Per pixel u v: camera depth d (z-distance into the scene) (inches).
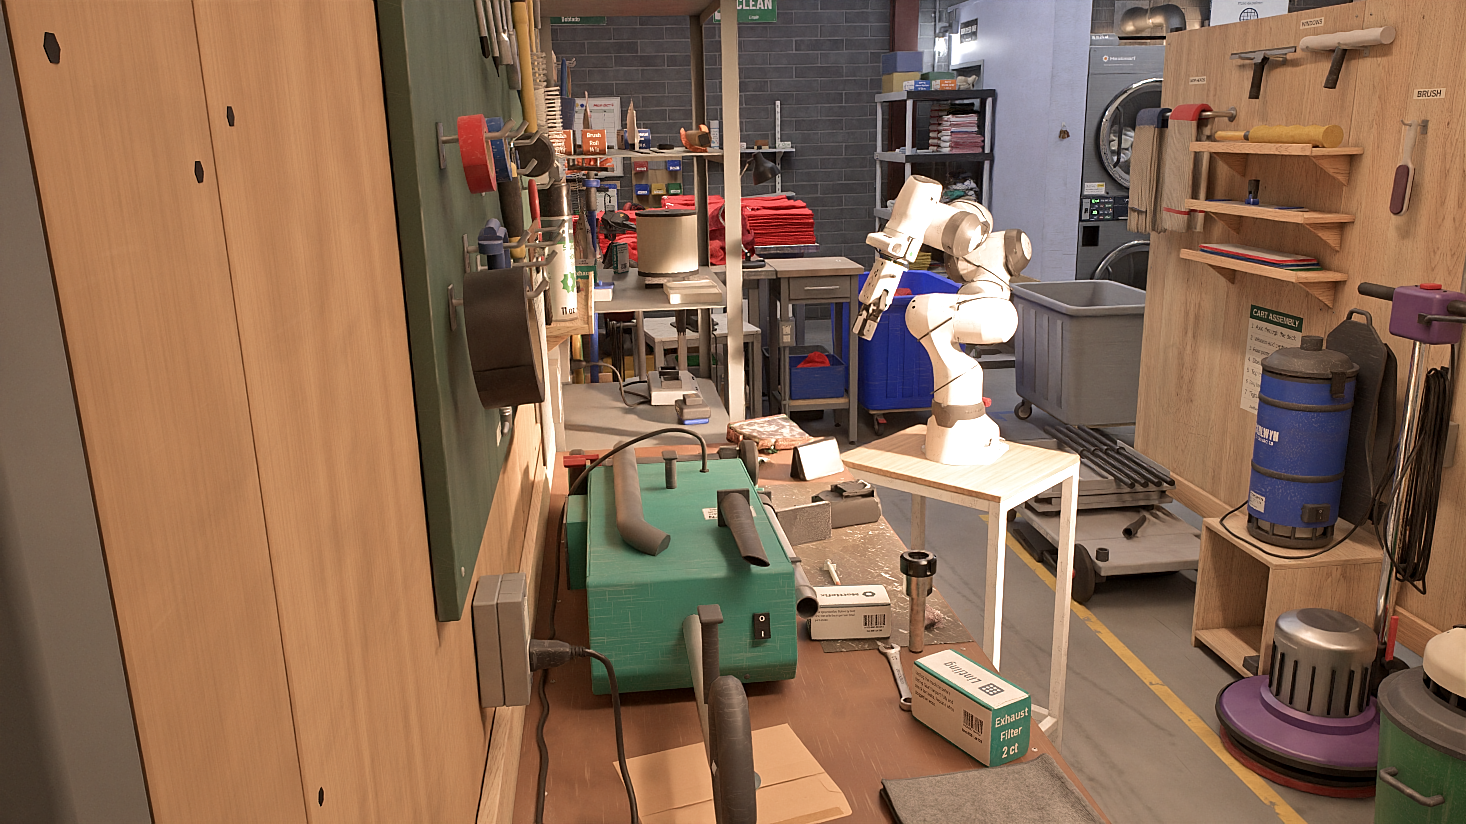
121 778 12.29
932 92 298.51
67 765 11.12
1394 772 84.24
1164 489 157.44
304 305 20.84
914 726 52.23
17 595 10.48
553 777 48.74
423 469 32.51
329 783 20.85
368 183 27.27
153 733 13.18
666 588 52.72
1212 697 120.89
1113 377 205.18
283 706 18.27
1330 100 125.96
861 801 46.54
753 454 74.11
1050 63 266.08
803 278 208.41
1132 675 126.02
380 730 25.43
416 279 31.05
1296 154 122.31
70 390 11.59
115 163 12.95
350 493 23.72
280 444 18.86
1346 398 114.49
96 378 12.19
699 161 122.71
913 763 49.22
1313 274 124.87
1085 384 204.90
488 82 52.18
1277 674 108.42
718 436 104.59
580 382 135.71
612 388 124.82
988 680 50.29
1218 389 152.14
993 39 302.75
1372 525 122.66
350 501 23.68
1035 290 231.49
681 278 115.34
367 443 25.64
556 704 54.93
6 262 10.46
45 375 11.08
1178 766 108.19
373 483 26.06
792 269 207.28
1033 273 283.27
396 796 26.81
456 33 40.55
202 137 15.88
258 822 16.75
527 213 75.98
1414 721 82.71
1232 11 279.57
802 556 72.92
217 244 16.27
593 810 46.32
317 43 22.88
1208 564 129.71
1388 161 117.25
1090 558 142.04
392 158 30.18
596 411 114.82
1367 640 103.79
